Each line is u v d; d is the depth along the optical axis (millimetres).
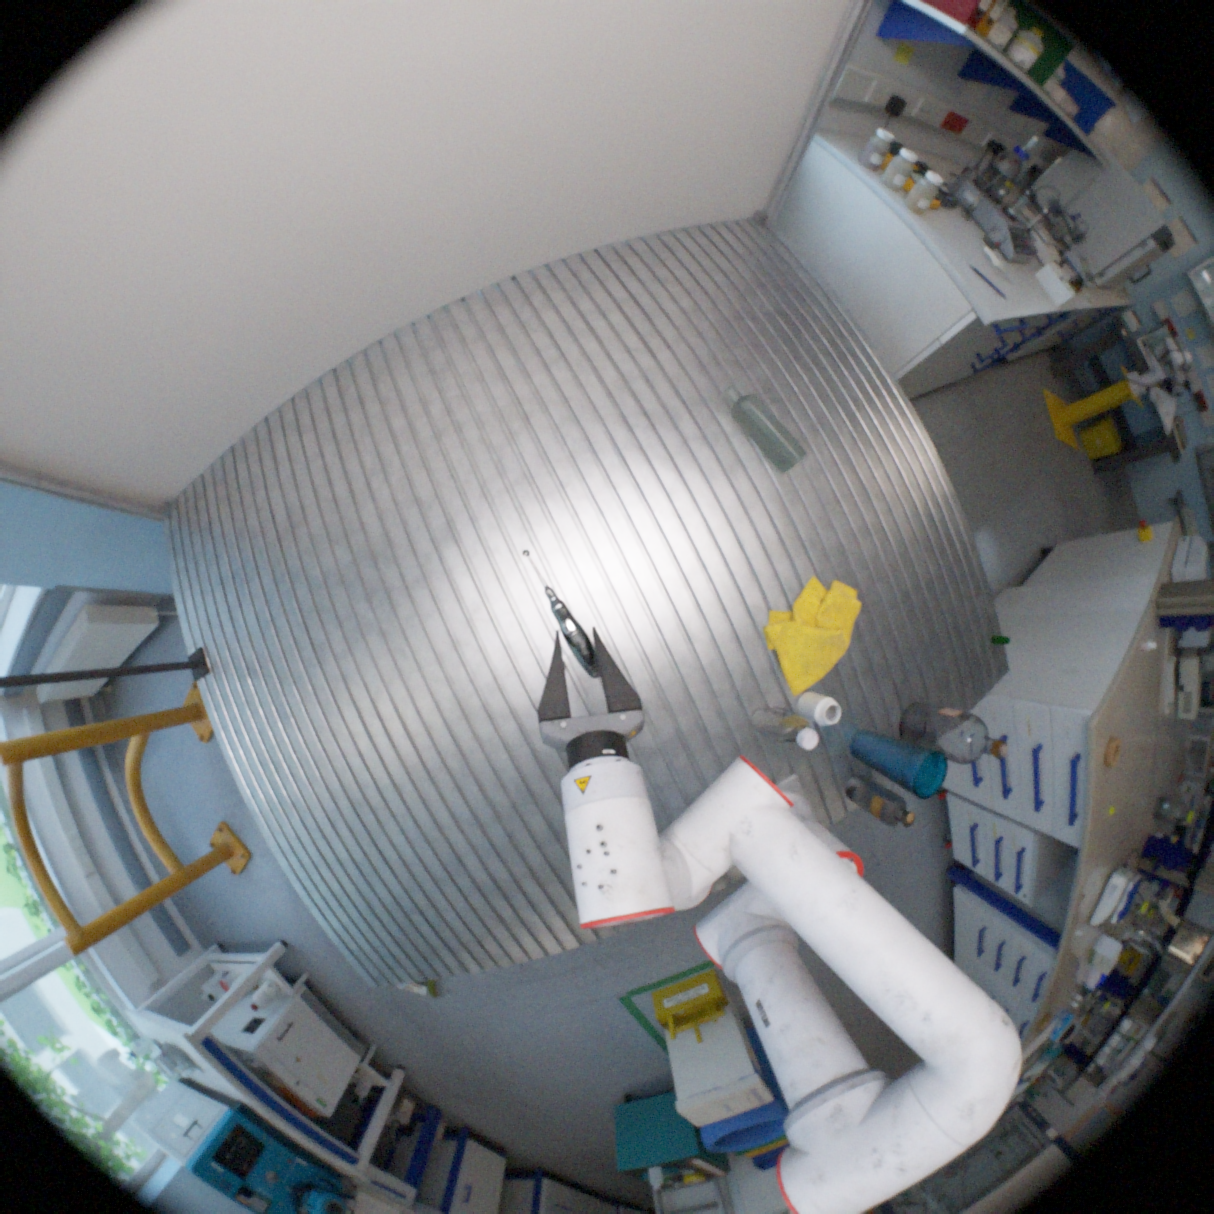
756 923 442
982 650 674
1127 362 895
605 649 486
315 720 676
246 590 687
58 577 645
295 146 236
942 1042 115
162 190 158
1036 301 520
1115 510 1400
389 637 682
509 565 686
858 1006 1286
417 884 664
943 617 678
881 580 682
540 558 693
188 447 608
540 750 673
